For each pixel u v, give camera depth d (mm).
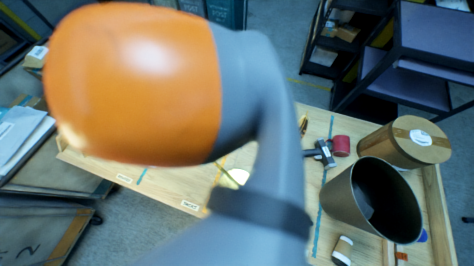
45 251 1122
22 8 2196
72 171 1125
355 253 719
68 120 85
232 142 129
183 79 95
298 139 102
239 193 74
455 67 992
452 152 1795
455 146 1825
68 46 83
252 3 3105
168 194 833
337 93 1922
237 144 137
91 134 87
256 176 91
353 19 2042
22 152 938
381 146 762
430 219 765
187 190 841
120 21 90
